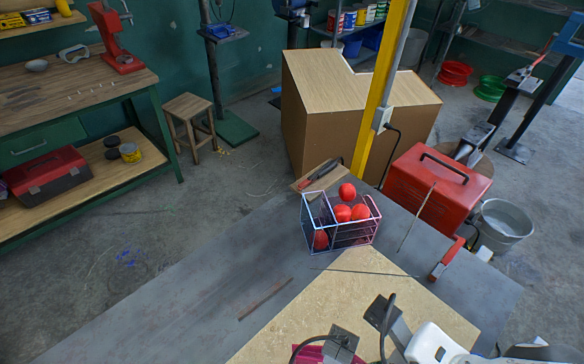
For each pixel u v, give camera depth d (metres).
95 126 2.371
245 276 0.980
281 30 3.156
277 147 2.748
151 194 2.312
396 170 1.511
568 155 2.827
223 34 2.161
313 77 2.173
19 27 1.677
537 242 2.144
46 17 1.734
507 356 0.402
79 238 2.026
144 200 2.269
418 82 2.181
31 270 1.860
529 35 3.263
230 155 2.650
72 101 1.570
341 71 2.252
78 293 1.775
